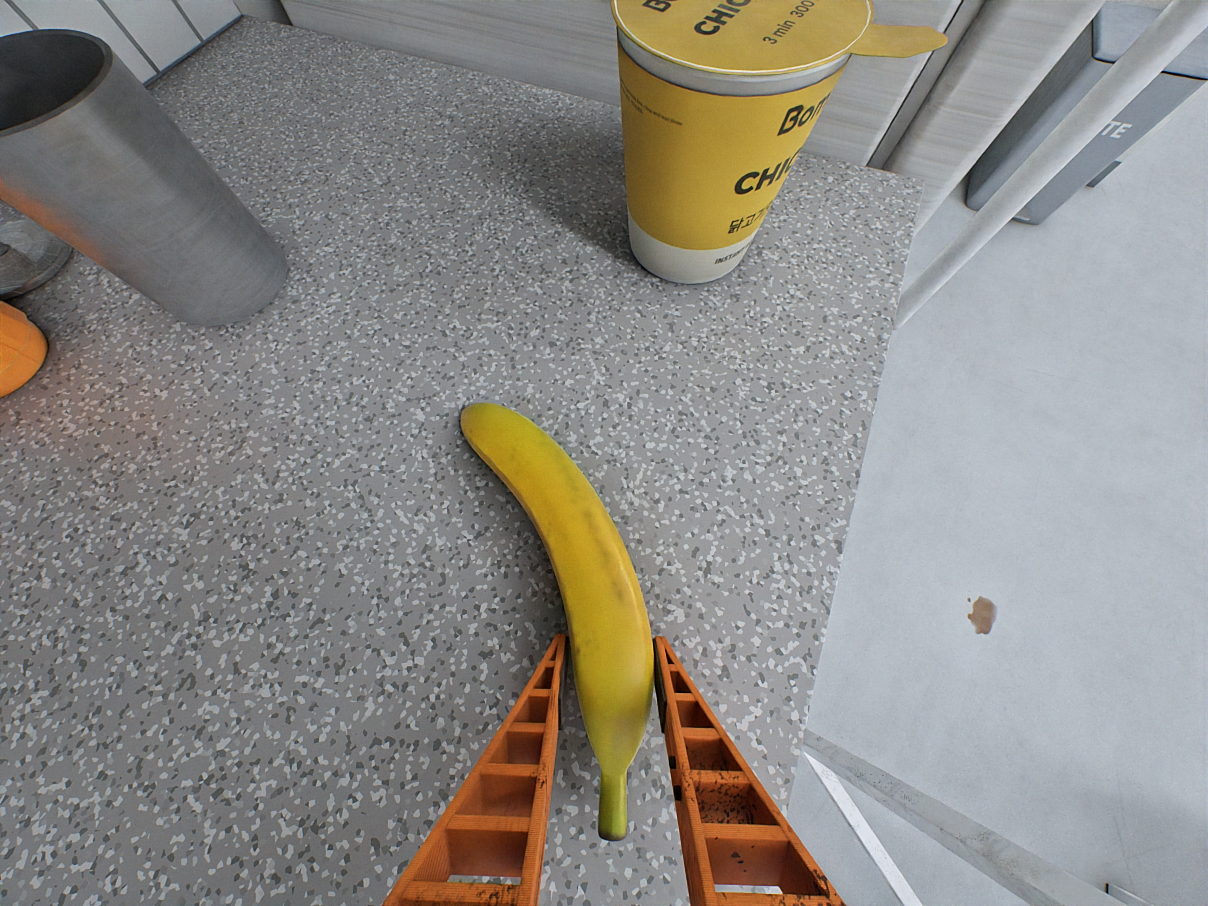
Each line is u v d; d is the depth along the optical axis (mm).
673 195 188
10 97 176
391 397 217
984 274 1368
